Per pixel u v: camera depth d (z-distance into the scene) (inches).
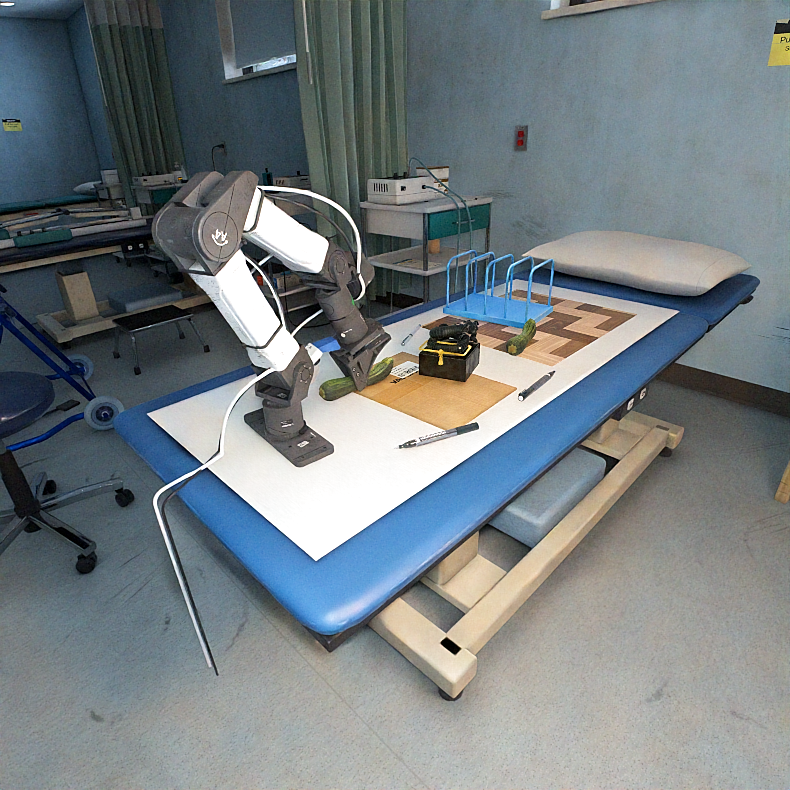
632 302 56.48
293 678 43.51
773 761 35.41
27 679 43.51
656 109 77.90
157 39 170.01
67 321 138.13
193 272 24.63
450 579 47.48
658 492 64.19
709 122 73.46
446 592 46.27
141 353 113.96
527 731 38.74
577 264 64.66
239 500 27.92
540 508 52.47
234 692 42.43
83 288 122.44
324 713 40.65
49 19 232.63
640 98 78.94
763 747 36.36
